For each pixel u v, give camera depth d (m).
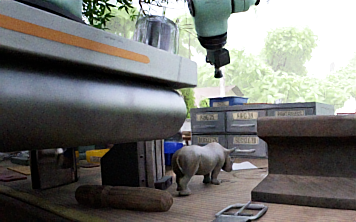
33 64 0.111
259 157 0.648
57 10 0.174
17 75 0.099
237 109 0.661
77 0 0.209
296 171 0.312
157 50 0.192
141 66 0.177
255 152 0.648
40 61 0.117
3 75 0.093
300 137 0.286
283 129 0.289
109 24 18.145
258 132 0.299
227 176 0.428
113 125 0.157
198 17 0.494
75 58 0.126
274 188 0.287
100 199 0.239
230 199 0.293
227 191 0.330
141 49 0.176
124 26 18.105
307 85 20.498
